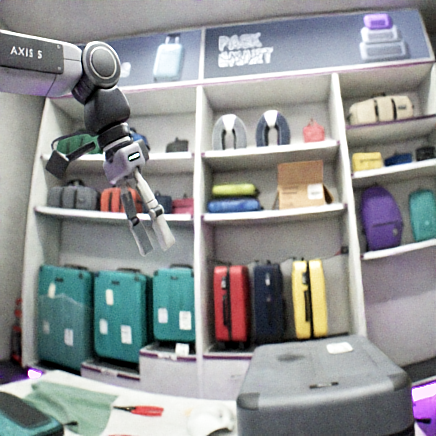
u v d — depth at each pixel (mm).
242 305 1910
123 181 361
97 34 2798
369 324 2091
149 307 2062
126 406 705
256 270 2005
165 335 1864
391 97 2478
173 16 2705
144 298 2019
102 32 2782
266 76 2544
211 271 2260
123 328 1850
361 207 2218
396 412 409
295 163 2219
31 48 302
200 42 2738
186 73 2620
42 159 2379
